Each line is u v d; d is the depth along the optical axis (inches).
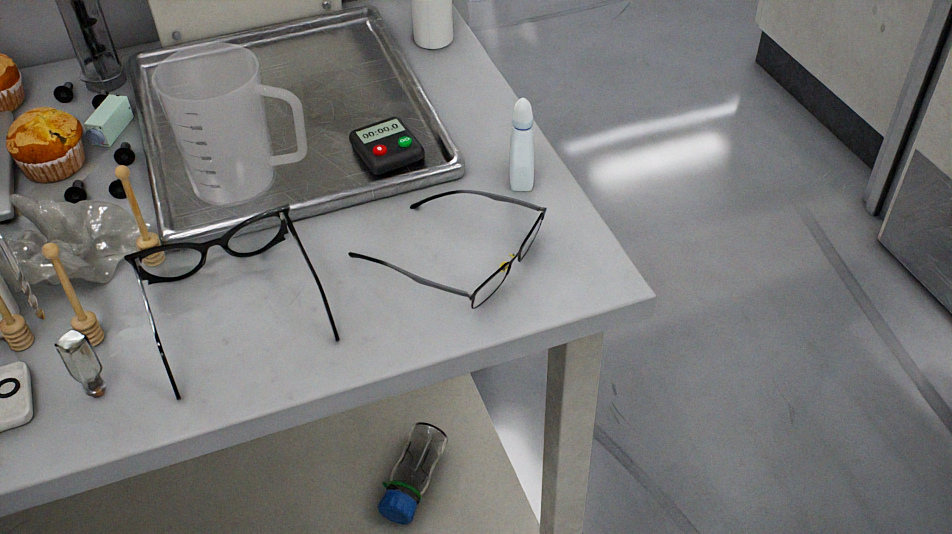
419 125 38.72
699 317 72.27
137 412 28.73
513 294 31.87
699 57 98.49
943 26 67.02
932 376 67.56
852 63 82.88
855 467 62.31
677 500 60.91
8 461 27.58
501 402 66.97
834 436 64.11
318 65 42.21
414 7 41.98
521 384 68.08
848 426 64.67
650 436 64.53
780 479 61.82
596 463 63.10
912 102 71.91
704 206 81.52
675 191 83.07
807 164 85.26
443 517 53.13
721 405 66.24
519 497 53.92
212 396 29.10
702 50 99.44
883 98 80.25
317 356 30.14
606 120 90.95
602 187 83.74
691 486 61.63
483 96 40.37
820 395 66.63
